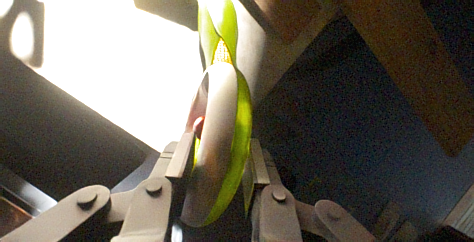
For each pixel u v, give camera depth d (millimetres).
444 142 531
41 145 826
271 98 664
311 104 1429
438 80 481
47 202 362
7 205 311
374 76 1532
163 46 325
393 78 460
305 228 67
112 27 302
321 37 1351
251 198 82
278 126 684
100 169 904
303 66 761
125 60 315
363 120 1585
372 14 398
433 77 475
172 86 341
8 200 312
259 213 73
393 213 1870
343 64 1438
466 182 2119
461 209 2181
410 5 418
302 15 359
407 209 1940
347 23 1384
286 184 740
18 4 269
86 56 300
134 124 336
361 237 61
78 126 849
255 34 362
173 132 355
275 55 379
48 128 822
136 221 57
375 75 1533
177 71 338
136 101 330
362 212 1779
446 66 480
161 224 57
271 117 671
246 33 357
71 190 1117
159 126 347
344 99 1498
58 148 845
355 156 1633
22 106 785
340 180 1638
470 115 538
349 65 1453
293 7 352
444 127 519
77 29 291
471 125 547
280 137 698
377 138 1661
